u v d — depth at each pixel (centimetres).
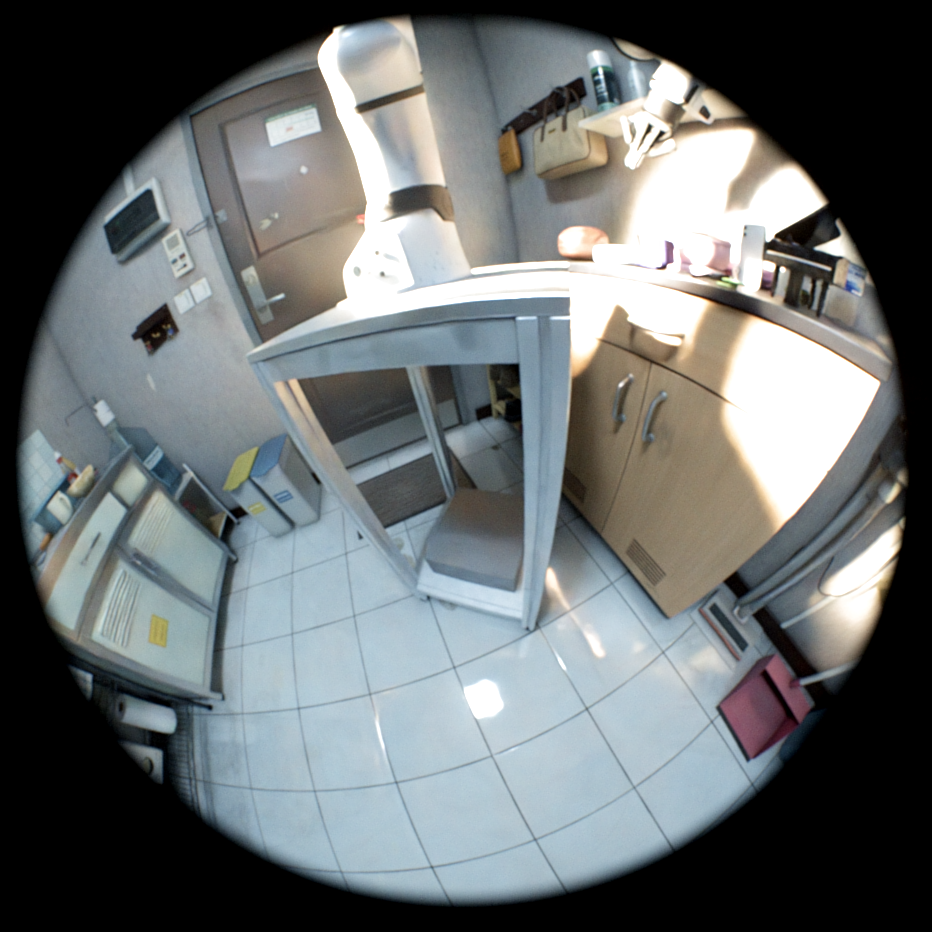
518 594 70.6
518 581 73.5
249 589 97.8
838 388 12.9
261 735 49.3
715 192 27.3
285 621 85.5
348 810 33.6
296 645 77.7
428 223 26.5
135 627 38.2
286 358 27.7
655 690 49.5
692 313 31.8
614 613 71.4
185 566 73.7
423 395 74.0
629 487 65.5
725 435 34.2
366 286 33.5
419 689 64.9
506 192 90.7
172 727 33.9
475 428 159.9
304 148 52.6
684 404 41.1
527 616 62.9
